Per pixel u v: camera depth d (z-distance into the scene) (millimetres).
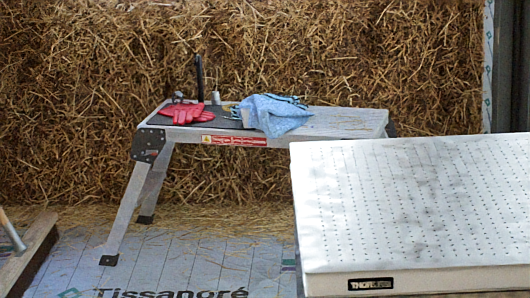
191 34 4589
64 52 4625
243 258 4477
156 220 4798
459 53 4590
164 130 4268
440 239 2637
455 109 4663
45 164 4845
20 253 4329
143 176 4358
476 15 4540
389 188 2908
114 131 4765
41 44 4675
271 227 4707
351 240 2649
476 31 4546
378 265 2532
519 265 2517
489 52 4456
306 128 4208
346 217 2762
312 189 2919
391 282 2522
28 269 4385
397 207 2803
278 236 4628
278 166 4801
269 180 4817
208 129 4234
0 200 4882
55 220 4641
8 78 4725
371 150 3144
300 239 2790
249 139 4203
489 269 2523
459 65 4629
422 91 4642
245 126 4217
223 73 4700
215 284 4290
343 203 2835
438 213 2764
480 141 3176
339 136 4124
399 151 3130
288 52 4629
